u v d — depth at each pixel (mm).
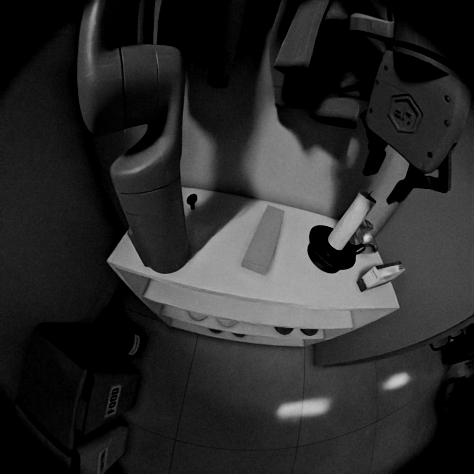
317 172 385
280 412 488
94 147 378
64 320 355
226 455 317
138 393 468
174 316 568
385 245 430
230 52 141
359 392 510
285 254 347
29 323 195
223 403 513
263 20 121
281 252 349
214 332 692
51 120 179
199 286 273
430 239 238
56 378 149
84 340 448
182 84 97
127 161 135
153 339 672
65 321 359
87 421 139
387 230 427
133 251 300
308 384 586
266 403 523
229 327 571
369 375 573
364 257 376
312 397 533
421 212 274
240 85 254
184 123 336
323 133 303
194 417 446
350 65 116
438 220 210
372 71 101
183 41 123
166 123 124
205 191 477
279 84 205
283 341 711
